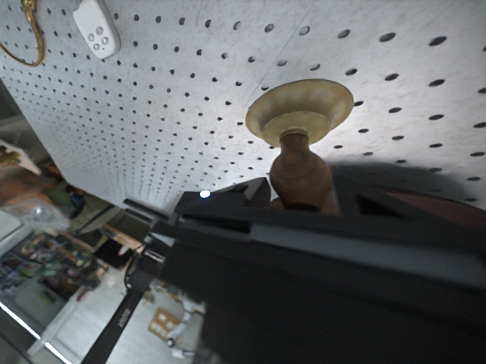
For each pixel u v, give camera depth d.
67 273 3.638
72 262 4.055
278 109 0.146
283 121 0.135
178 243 0.071
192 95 0.203
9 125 1.114
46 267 2.257
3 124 1.094
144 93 0.230
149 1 0.155
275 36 0.136
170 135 0.266
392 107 0.137
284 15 0.126
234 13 0.137
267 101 0.163
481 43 0.101
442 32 0.104
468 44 0.103
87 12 0.174
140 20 0.169
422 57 0.113
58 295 3.447
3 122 1.115
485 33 0.098
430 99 0.125
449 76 0.114
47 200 1.178
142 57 0.196
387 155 0.162
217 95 0.190
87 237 2.861
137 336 3.160
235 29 0.147
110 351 0.296
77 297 3.029
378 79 0.129
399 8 0.104
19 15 0.226
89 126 0.347
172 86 0.205
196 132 0.240
